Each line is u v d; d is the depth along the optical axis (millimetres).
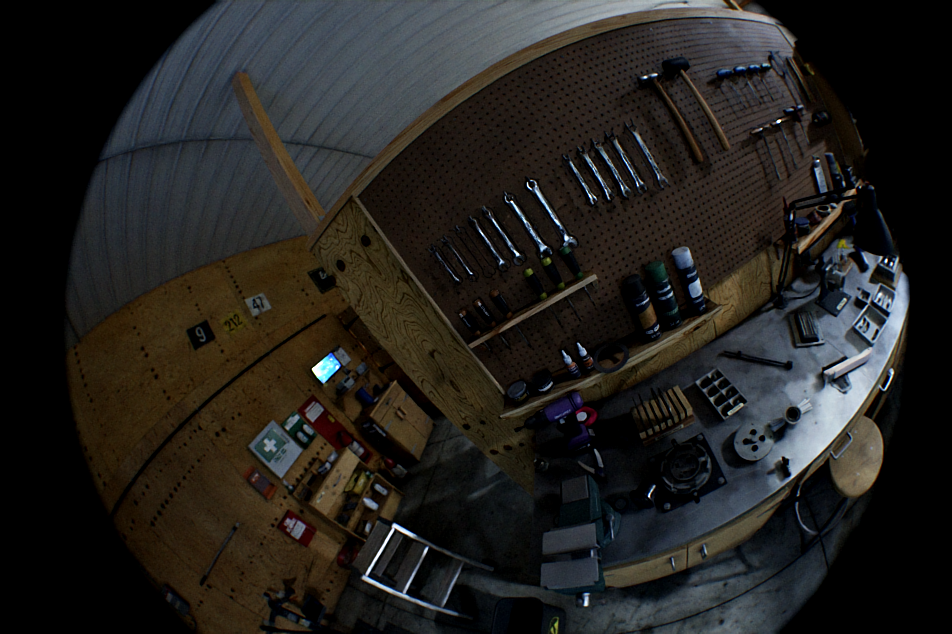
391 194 703
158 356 944
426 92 2090
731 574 362
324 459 2196
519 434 1100
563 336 823
